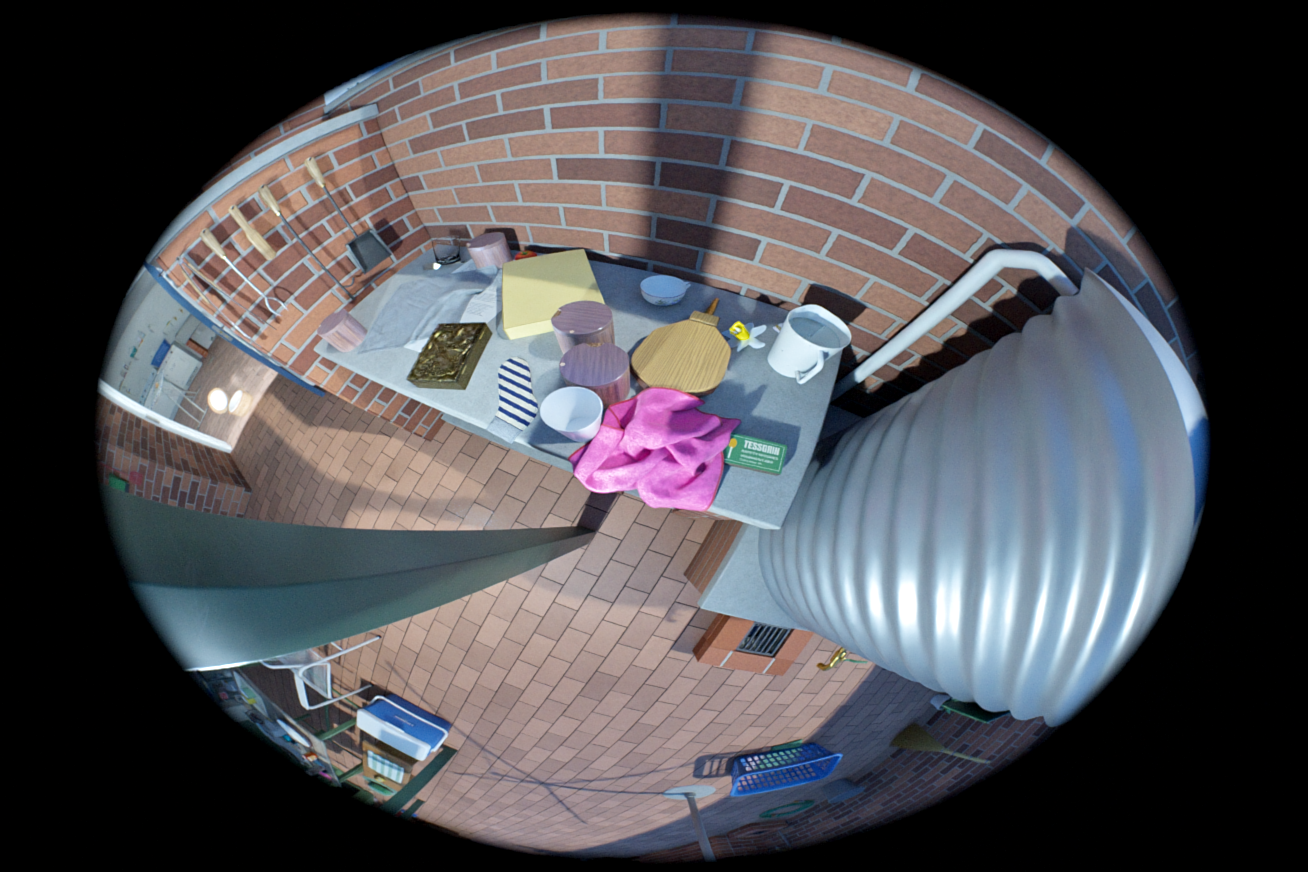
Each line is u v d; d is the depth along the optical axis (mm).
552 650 1115
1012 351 258
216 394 1124
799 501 692
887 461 434
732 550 842
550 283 639
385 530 240
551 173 451
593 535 1323
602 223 600
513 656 1085
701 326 612
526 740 840
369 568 153
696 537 1349
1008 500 192
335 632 108
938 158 153
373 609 149
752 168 346
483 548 355
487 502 1361
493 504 1360
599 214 570
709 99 194
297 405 1491
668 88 177
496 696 970
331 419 1468
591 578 1263
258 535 92
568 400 502
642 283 643
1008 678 92
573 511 1369
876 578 364
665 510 1389
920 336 524
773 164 322
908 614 281
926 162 176
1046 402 165
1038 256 172
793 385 616
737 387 608
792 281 607
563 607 1204
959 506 259
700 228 543
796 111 178
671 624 1195
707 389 565
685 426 545
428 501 1342
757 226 489
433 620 1117
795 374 583
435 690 932
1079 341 118
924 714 821
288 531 122
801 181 341
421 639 1063
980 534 210
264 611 58
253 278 295
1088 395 109
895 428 463
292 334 529
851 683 1032
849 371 829
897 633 285
